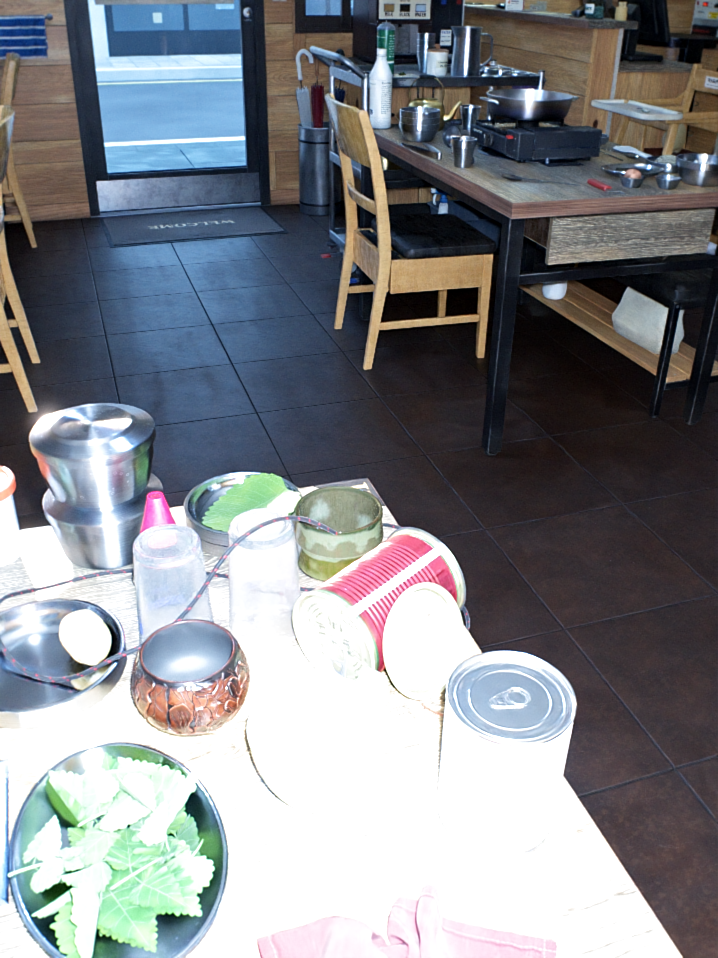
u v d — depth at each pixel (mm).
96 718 673
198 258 4135
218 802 608
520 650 1822
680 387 2748
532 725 532
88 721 670
